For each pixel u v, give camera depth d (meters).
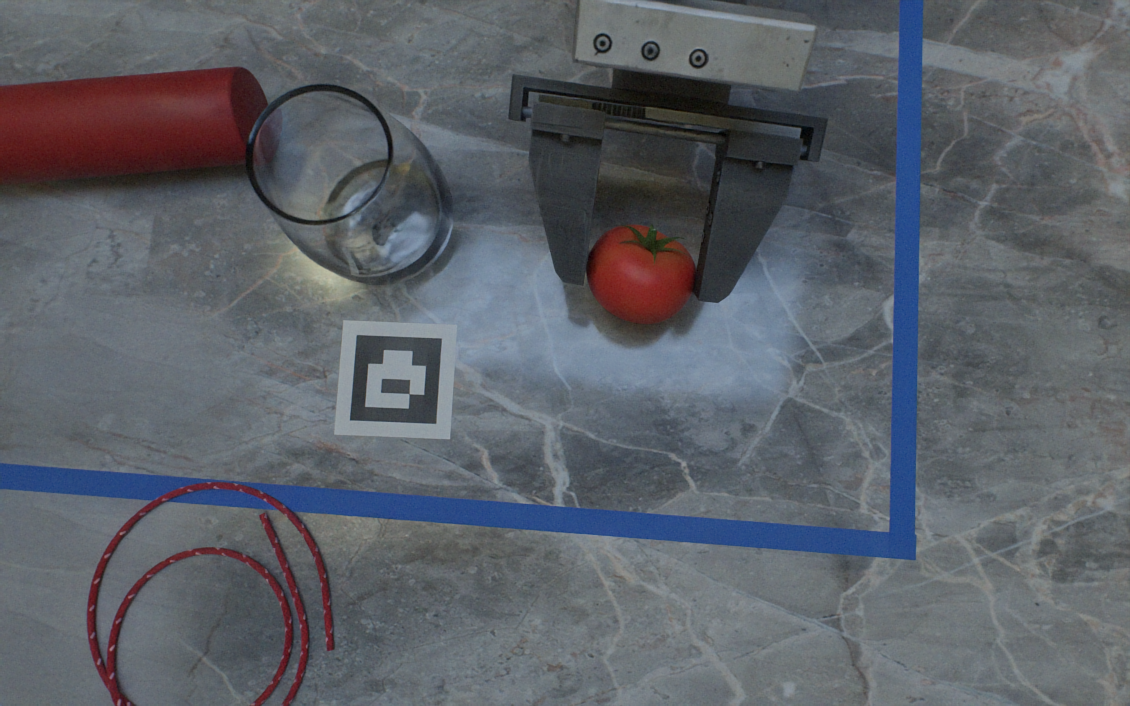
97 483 0.421
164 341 0.430
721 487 0.422
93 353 0.430
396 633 0.412
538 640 0.412
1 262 0.435
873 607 0.415
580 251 0.352
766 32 0.263
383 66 0.450
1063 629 0.414
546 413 0.426
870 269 0.437
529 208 0.440
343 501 0.420
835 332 0.432
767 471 0.423
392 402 0.427
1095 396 0.429
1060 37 0.454
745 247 0.351
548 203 0.346
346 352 0.430
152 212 0.439
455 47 0.451
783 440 0.425
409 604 0.414
